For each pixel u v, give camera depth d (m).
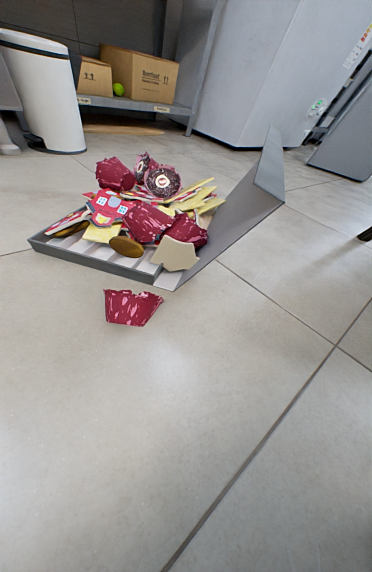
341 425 0.258
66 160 0.644
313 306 0.396
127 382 0.246
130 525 0.173
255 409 0.252
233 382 0.269
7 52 0.467
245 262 0.452
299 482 0.212
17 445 0.193
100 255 0.373
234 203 0.373
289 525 0.190
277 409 0.257
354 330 0.373
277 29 0.724
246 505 0.194
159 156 0.833
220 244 0.261
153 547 0.167
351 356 0.334
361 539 0.192
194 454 0.212
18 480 0.178
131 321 0.249
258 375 0.282
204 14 0.845
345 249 0.580
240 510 0.191
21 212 0.429
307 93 1.020
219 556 0.170
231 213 0.334
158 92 0.926
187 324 0.317
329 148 1.087
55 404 0.219
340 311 0.400
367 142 1.004
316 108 1.157
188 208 0.432
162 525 0.176
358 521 0.200
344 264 0.523
